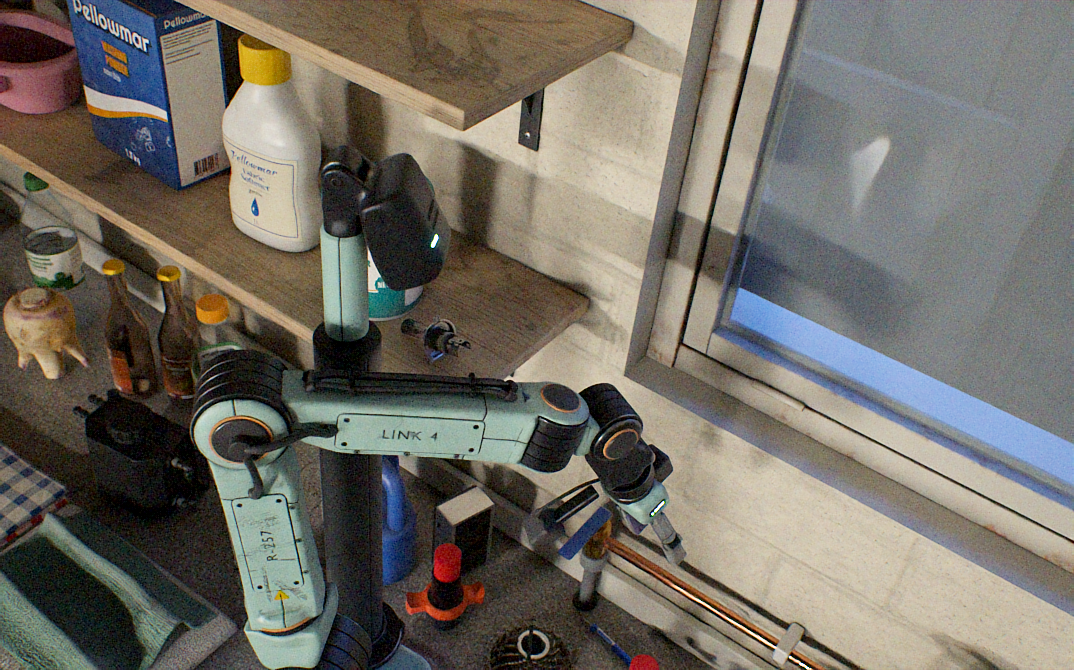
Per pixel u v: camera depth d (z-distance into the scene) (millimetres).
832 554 1106
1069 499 979
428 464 1461
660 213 1039
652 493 876
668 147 981
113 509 1404
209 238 1158
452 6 925
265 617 822
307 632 831
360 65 824
